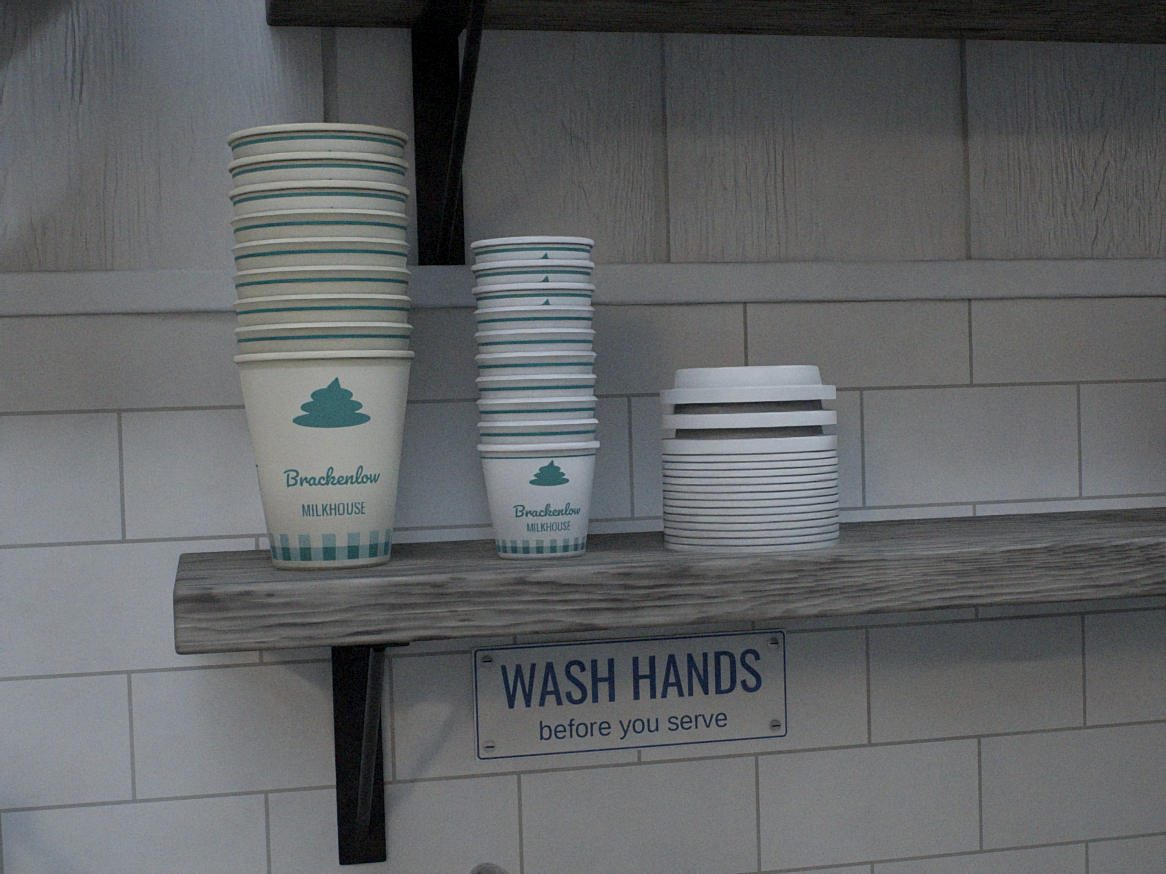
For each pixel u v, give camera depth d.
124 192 0.991
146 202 0.994
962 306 1.098
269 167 0.847
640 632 1.055
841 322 1.080
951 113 1.103
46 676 0.978
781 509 0.896
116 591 0.986
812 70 1.082
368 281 0.855
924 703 1.098
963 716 1.104
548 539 0.883
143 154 0.993
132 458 0.987
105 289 0.975
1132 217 1.133
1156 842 1.136
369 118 1.022
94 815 0.986
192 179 1.000
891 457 1.089
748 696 1.069
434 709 1.028
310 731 1.012
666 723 1.057
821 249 1.086
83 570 0.982
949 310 1.096
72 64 0.984
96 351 0.981
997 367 1.104
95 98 0.987
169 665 0.993
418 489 1.023
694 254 1.067
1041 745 1.116
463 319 1.027
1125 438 1.125
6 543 0.972
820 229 1.085
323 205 0.845
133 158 0.992
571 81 1.048
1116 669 1.127
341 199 0.847
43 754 0.979
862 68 1.090
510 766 1.039
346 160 0.848
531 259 0.873
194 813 0.998
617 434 1.050
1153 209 1.137
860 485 1.085
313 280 0.844
